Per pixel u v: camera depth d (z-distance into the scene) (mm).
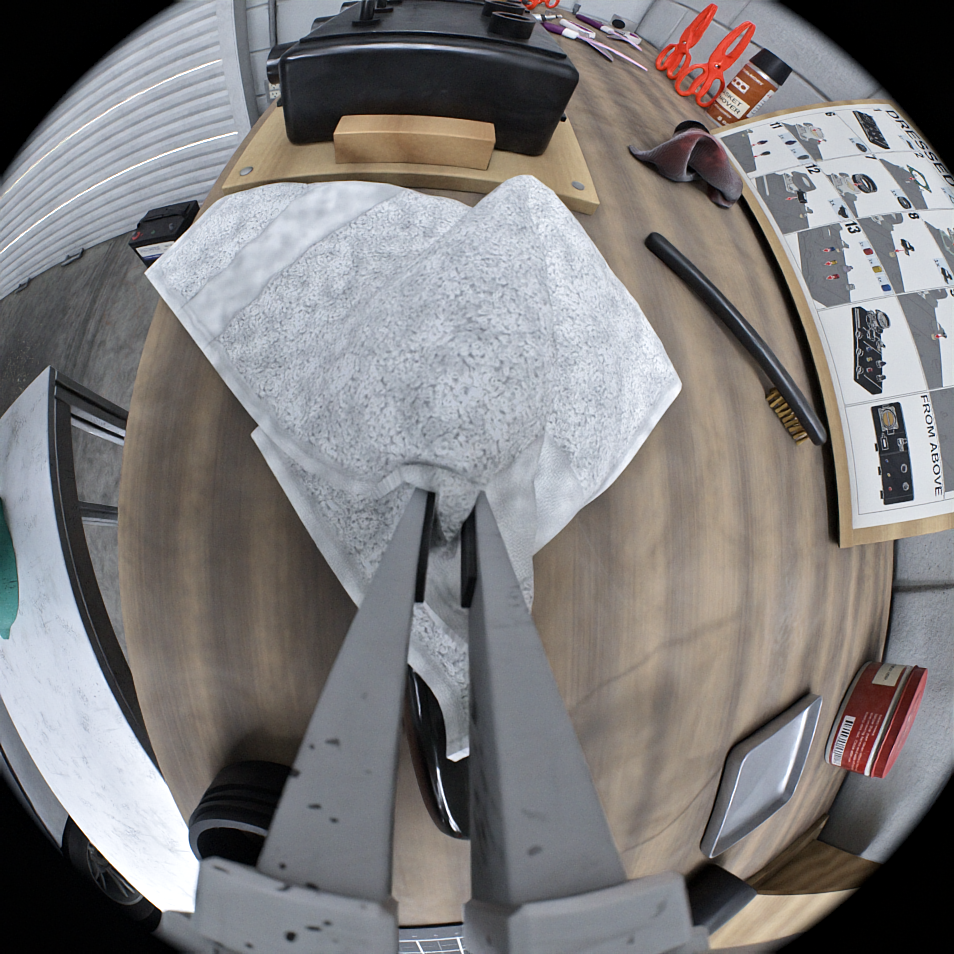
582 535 150
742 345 191
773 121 172
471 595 74
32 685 151
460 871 114
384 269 141
